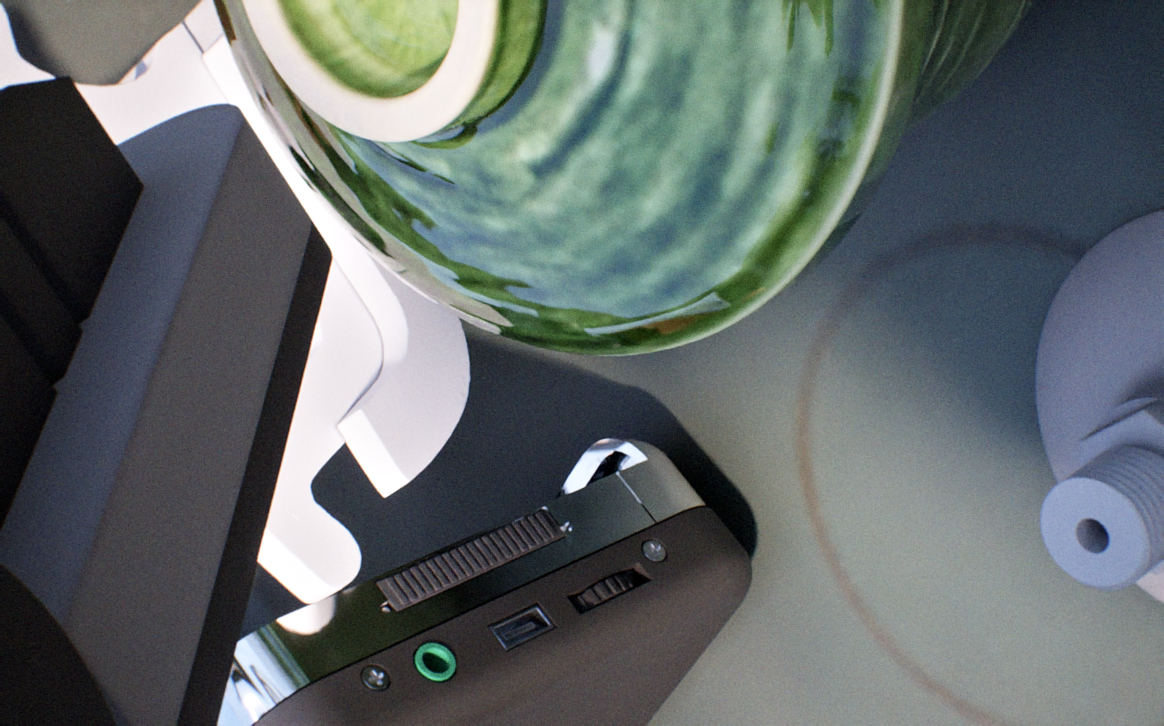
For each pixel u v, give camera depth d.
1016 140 0.294
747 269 0.234
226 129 0.094
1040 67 0.289
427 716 0.292
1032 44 0.288
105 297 0.085
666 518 0.326
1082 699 0.315
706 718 0.360
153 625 0.070
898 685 0.334
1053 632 0.314
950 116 0.299
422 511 0.386
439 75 0.227
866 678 0.337
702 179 0.229
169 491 0.074
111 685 0.066
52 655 0.062
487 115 0.234
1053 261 0.296
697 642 0.336
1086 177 0.290
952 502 0.318
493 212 0.243
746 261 0.233
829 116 0.222
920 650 0.330
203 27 0.313
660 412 0.346
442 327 0.310
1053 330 0.296
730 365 0.335
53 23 0.406
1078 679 0.314
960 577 0.321
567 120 0.231
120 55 0.397
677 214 0.232
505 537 0.312
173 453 0.076
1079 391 0.290
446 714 0.294
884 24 0.218
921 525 0.323
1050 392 0.297
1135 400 0.274
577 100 0.230
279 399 0.085
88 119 0.091
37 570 0.069
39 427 0.077
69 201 0.086
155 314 0.081
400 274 0.264
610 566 0.316
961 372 0.311
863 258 0.315
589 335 0.250
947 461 0.316
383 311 0.309
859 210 0.233
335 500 0.399
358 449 0.300
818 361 0.325
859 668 0.338
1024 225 0.297
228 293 0.085
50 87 0.089
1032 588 0.314
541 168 0.236
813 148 0.224
